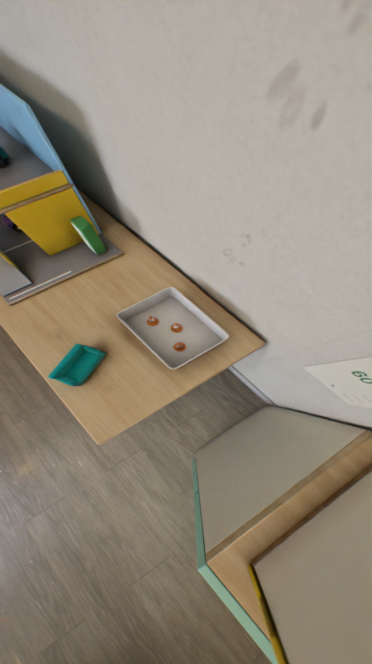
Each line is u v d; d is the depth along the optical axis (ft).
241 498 1.251
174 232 1.189
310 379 1.319
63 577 2.186
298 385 1.540
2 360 2.940
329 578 0.740
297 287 0.806
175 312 1.363
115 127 0.886
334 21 0.324
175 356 1.268
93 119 0.956
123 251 1.540
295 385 1.583
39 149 1.100
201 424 2.664
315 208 0.546
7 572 2.200
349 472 1.079
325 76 0.371
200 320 1.344
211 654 2.002
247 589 0.933
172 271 1.482
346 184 0.462
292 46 0.373
